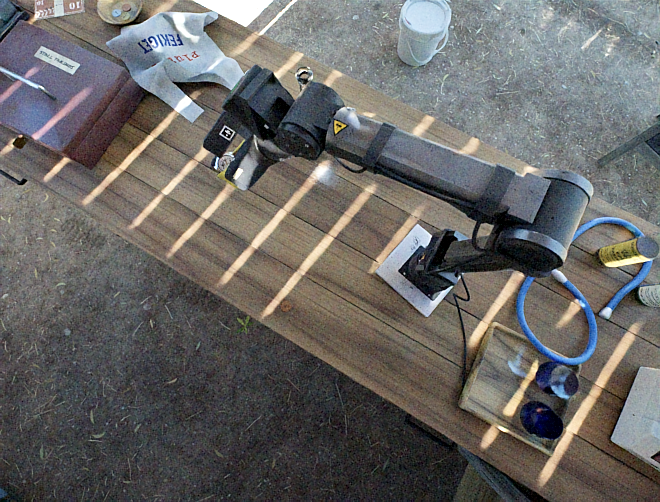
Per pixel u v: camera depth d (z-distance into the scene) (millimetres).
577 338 713
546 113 1852
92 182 806
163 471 1499
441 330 721
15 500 1463
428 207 780
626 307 726
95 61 772
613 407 684
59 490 1490
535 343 679
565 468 662
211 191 797
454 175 333
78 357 1610
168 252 766
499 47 1948
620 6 1991
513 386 689
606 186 1757
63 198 799
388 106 839
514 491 988
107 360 1605
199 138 827
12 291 1683
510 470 662
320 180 799
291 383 1570
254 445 1516
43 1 921
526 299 732
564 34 1959
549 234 305
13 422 1554
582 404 686
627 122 1833
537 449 669
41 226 1753
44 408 1564
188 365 1594
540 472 661
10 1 888
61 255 1719
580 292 734
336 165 806
